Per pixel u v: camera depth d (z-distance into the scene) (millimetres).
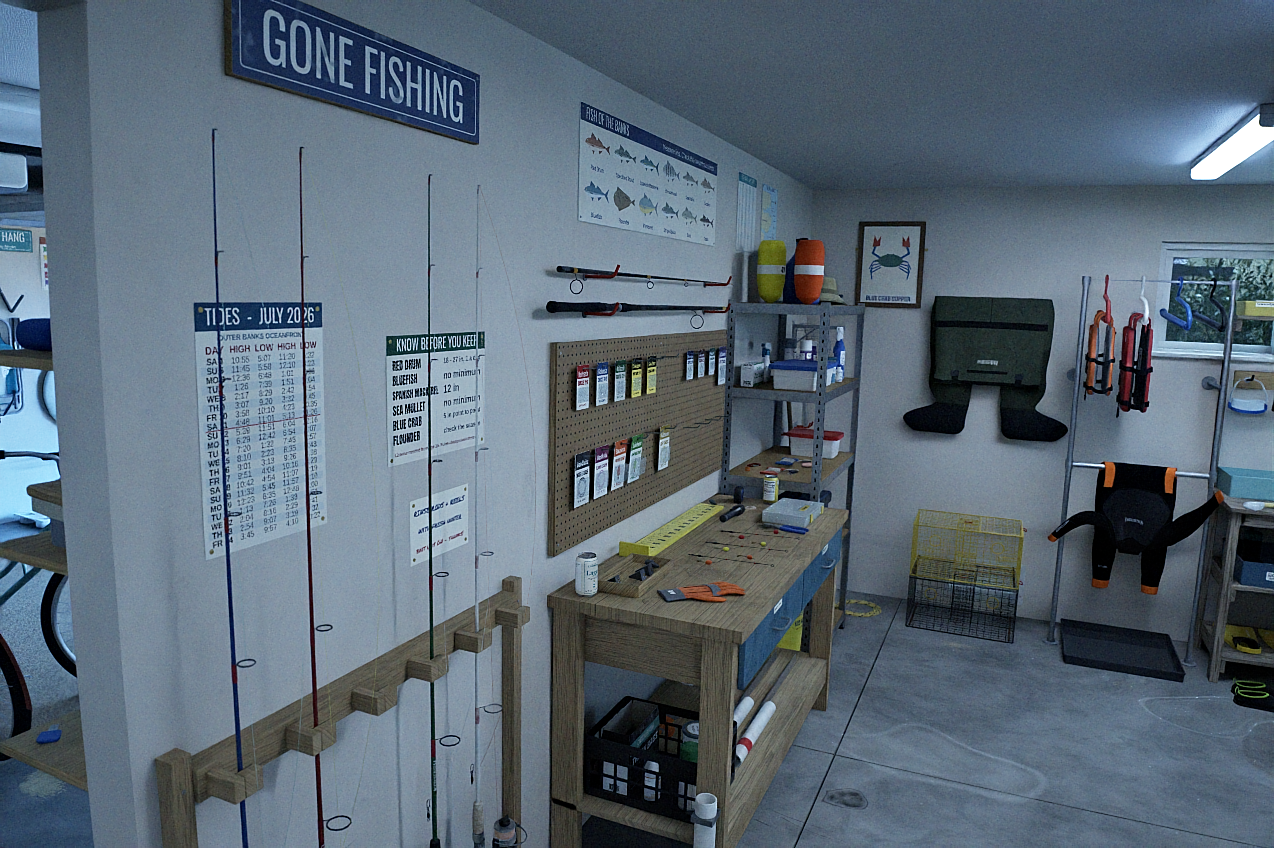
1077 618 4772
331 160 1599
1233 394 4337
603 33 2156
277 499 1546
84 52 1163
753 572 2763
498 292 2149
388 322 1784
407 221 1812
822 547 3167
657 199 2995
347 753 1769
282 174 1495
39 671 3801
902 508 5105
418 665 1837
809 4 1894
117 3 1190
